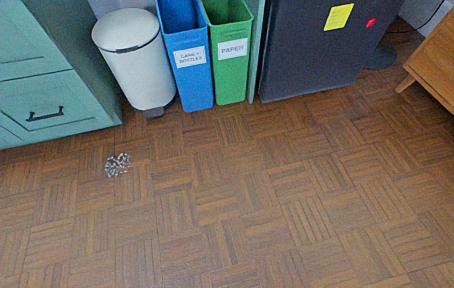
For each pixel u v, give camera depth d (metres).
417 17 1.312
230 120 1.039
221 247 0.765
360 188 0.852
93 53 0.891
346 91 1.106
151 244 0.778
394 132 0.974
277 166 0.913
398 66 1.181
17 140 0.893
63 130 0.907
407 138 0.957
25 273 0.747
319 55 0.881
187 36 0.747
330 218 0.800
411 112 1.026
